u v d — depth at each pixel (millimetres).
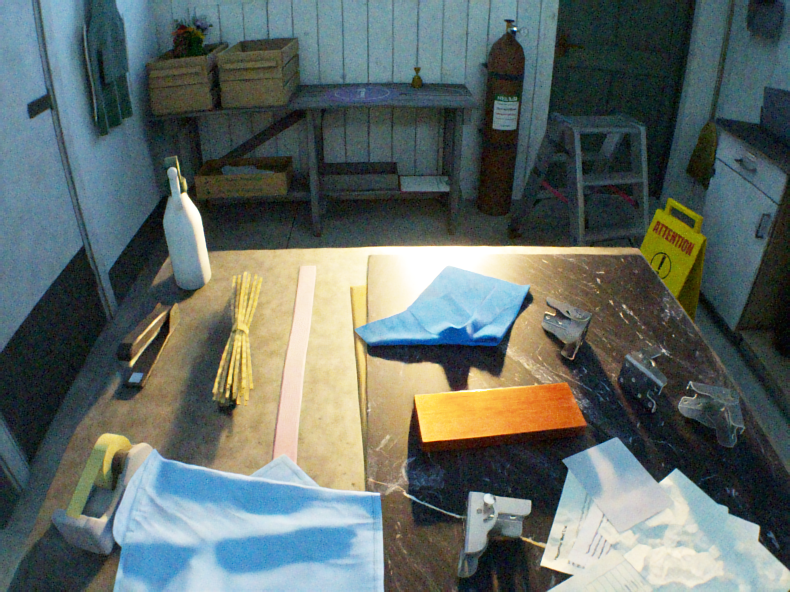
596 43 2982
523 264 1014
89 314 2155
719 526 537
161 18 2703
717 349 2215
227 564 519
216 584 496
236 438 667
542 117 3143
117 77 2229
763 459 614
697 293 2147
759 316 2116
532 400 694
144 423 680
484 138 3037
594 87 3143
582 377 759
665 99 3166
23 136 1604
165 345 810
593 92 3162
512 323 864
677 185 3408
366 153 3255
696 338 830
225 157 3175
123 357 704
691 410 691
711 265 2337
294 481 614
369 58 2926
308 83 2992
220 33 2797
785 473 591
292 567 521
